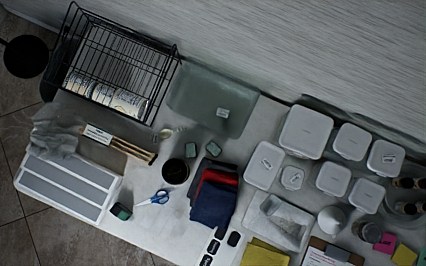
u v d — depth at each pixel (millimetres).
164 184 1587
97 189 1530
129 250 2277
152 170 1594
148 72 1639
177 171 1477
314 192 1584
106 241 2283
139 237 1564
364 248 1559
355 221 1562
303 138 1374
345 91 1207
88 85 1536
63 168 1510
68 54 2184
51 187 1560
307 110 1384
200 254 1556
